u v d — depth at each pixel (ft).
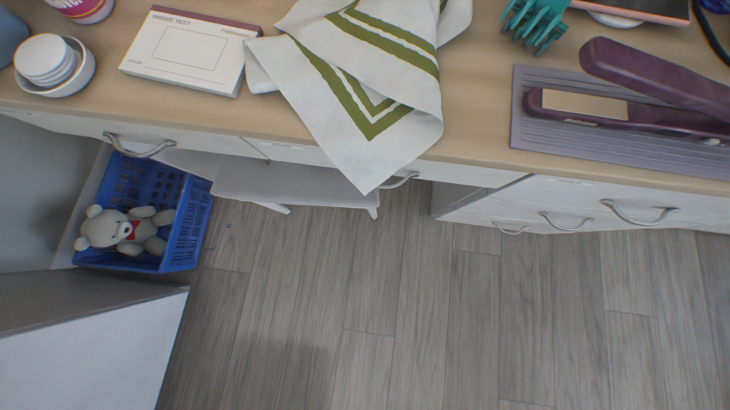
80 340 1.888
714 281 3.214
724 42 1.115
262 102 1.044
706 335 3.065
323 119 1.010
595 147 0.985
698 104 0.793
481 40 1.118
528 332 3.074
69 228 3.129
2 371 1.502
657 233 3.359
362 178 1.053
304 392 2.925
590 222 1.965
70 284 2.566
